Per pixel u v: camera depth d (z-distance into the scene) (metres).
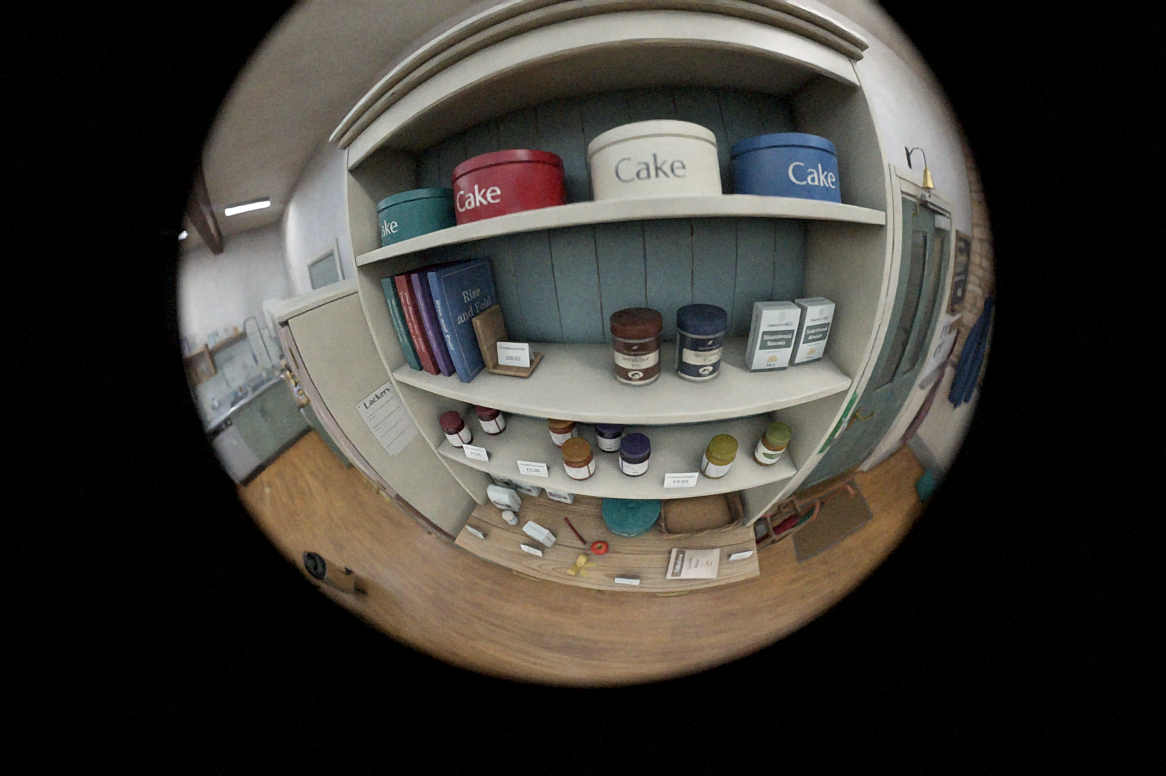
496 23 0.169
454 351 0.397
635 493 0.390
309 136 0.599
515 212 0.306
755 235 0.411
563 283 0.526
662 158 0.238
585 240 0.490
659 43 0.174
